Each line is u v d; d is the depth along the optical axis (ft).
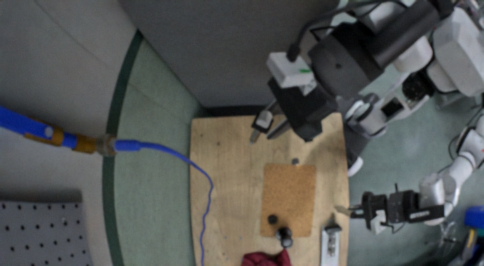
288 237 1.484
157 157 1.397
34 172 0.258
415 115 4.974
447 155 4.495
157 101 1.429
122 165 0.925
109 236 0.647
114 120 0.873
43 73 0.306
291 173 1.932
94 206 0.605
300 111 0.739
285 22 1.086
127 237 0.805
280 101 0.805
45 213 0.243
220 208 1.850
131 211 0.928
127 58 0.958
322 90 0.669
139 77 1.134
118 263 0.624
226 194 1.892
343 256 1.640
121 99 0.940
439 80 1.247
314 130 0.731
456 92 1.112
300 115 0.734
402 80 1.949
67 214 0.366
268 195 1.874
